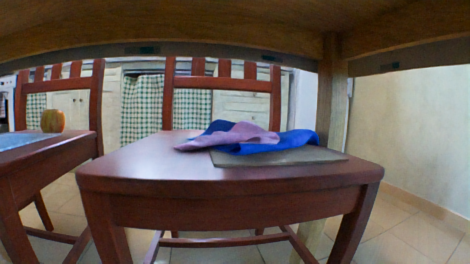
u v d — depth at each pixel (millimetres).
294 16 303
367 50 265
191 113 1224
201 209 183
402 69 246
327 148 333
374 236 578
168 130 517
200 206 182
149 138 364
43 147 218
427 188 660
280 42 341
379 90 1054
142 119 1138
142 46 333
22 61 264
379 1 180
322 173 184
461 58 121
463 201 414
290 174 182
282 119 1296
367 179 186
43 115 316
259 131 333
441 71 553
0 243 240
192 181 159
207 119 1214
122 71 1054
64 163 292
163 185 154
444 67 528
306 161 221
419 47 197
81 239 317
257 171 190
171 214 180
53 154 255
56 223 546
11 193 134
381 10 200
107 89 1036
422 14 136
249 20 322
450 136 534
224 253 574
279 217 198
